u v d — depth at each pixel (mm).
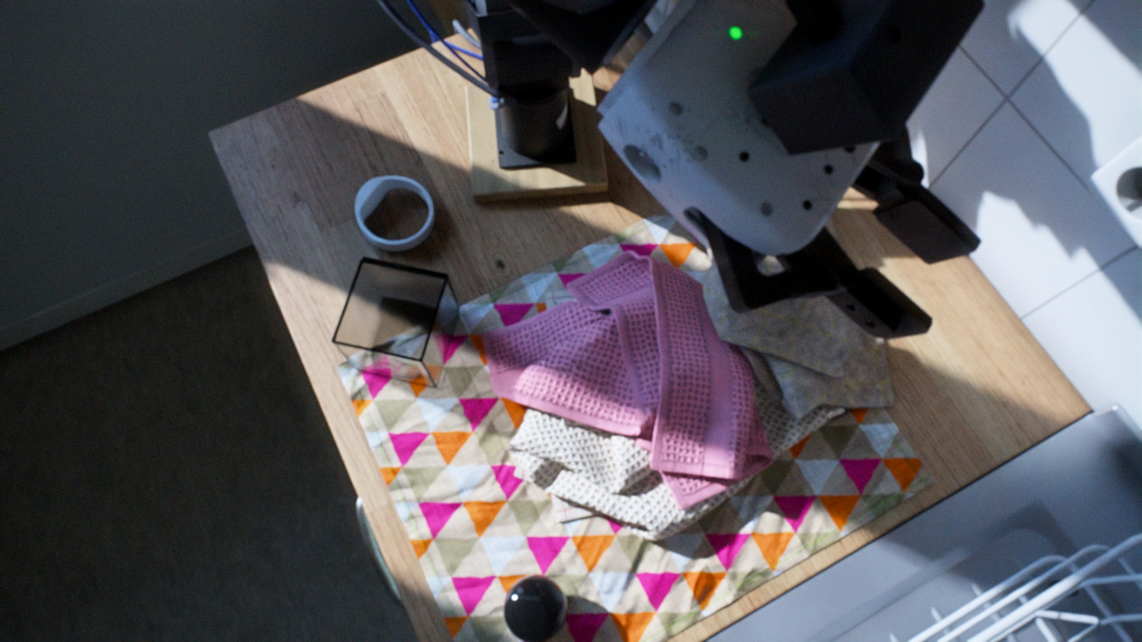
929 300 693
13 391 1574
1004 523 620
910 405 656
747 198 292
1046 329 664
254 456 1529
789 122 257
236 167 736
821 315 638
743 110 295
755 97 257
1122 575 605
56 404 1564
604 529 612
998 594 582
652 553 606
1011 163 618
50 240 1413
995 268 687
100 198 1383
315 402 1573
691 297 658
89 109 1211
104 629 1407
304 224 714
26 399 1568
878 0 235
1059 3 521
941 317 687
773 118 260
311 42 1308
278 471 1519
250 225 713
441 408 648
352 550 1464
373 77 779
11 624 1408
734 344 645
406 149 747
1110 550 545
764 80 253
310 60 1341
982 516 621
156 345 1615
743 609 592
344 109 764
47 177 1286
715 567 602
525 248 708
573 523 614
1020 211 632
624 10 291
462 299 687
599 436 621
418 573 599
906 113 234
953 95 642
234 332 1628
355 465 630
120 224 1464
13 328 1562
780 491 626
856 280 316
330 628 1412
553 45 598
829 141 252
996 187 644
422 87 775
